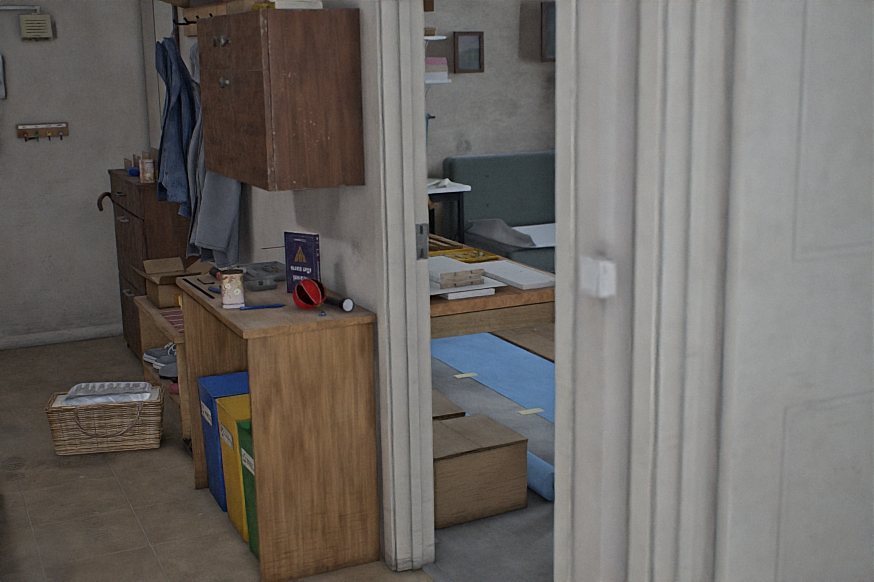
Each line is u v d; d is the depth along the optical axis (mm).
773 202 1955
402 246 3104
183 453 4320
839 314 2069
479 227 6689
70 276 6006
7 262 5851
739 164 1924
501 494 3681
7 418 4779
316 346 3150
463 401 4901
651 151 1916
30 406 4941
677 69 1873
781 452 2076
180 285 3738
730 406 2018
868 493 2191
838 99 1970
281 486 3184
